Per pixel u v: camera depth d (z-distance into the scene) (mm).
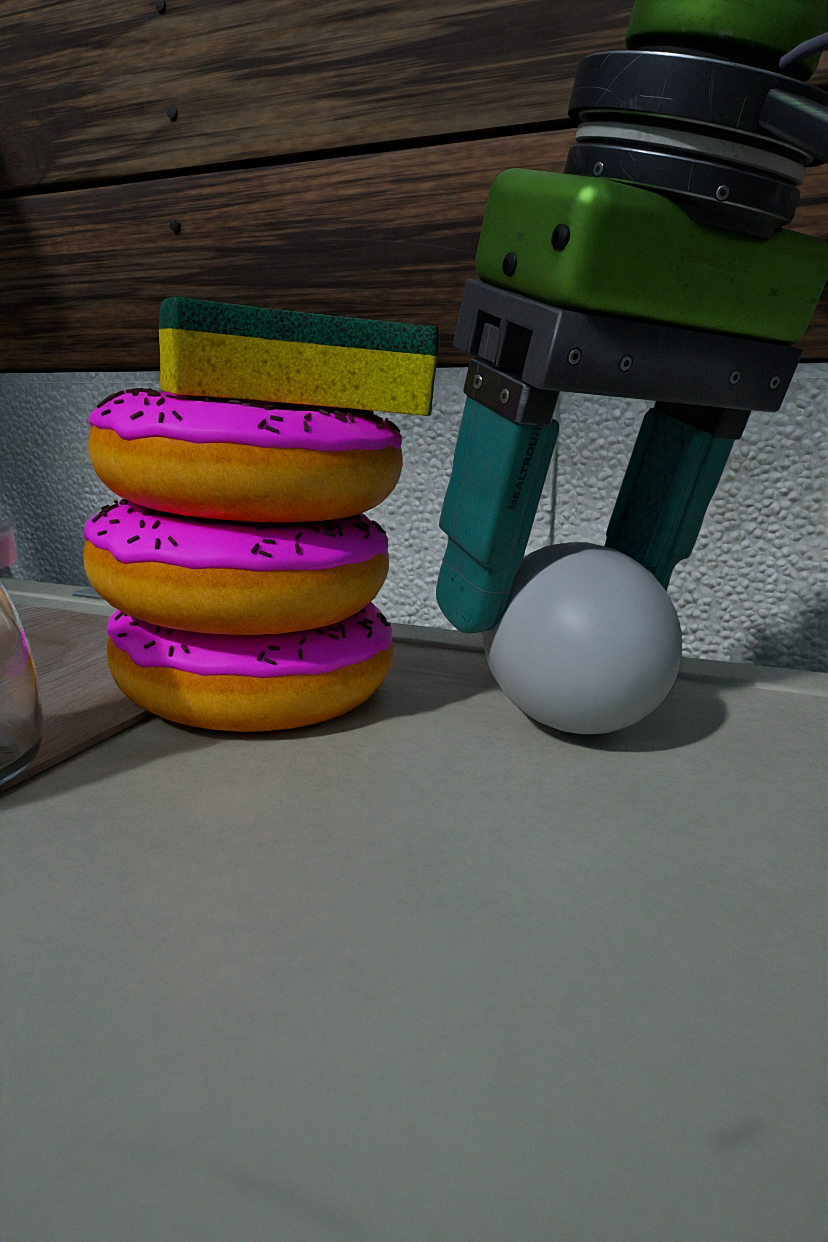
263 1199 111
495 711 289
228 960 158
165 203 500
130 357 537
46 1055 135
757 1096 128
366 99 437
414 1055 135
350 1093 128
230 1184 113
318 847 199
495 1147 119
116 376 549
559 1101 127
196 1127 122
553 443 229
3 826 208
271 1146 119
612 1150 118
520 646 244
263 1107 125
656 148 194
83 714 273
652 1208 110
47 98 514
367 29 428
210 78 468
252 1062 134
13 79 520
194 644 252
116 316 534
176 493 229
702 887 183
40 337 563
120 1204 110
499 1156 117
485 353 229
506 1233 106
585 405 430
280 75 452
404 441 475
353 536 259
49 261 544
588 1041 139
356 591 255
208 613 234
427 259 445
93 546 250
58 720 268
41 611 409
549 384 205
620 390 216
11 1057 134
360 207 453
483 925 169
